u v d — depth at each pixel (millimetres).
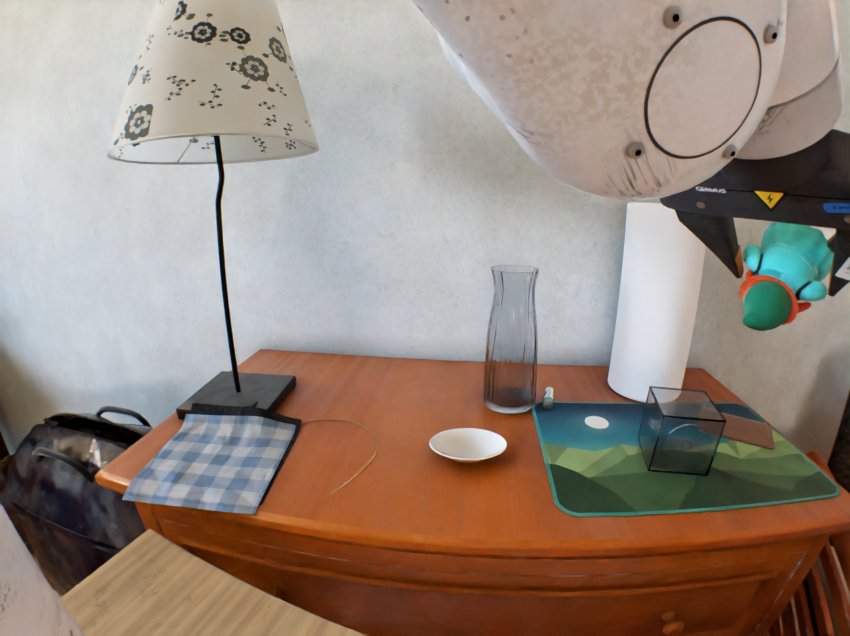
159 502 353
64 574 574
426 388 640
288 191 705
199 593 299
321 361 739
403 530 347
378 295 744
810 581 492
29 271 829
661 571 358
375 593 404
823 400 703
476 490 404
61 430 588
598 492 390
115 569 304
